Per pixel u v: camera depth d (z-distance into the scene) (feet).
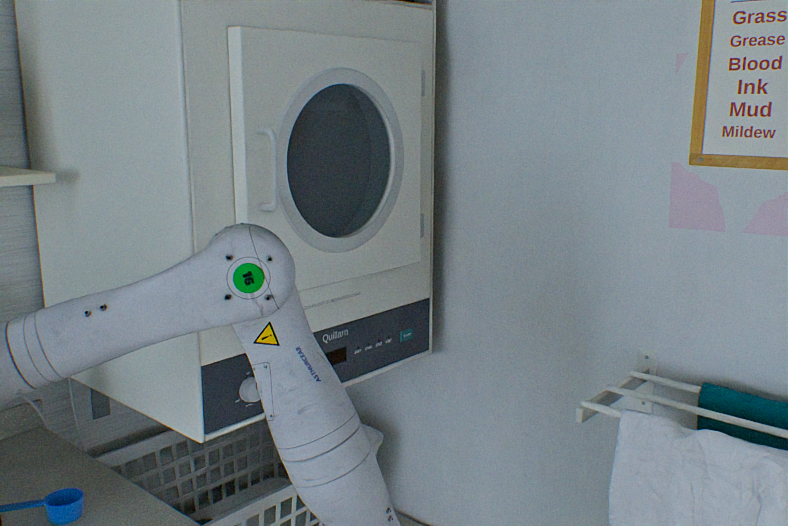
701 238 4.233
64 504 4.091
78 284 4.661
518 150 4.931
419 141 4.831
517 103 4.881
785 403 3.841
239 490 6.519
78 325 2.262
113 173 4.164
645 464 3.719
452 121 5.247
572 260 4.794
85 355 2.284
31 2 4.491
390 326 5.045
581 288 4.783
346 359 4.757
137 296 2.274
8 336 2.247
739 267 4.121
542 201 4.872
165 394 4.164
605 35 4.419
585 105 4.571
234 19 3.788
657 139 4.311
